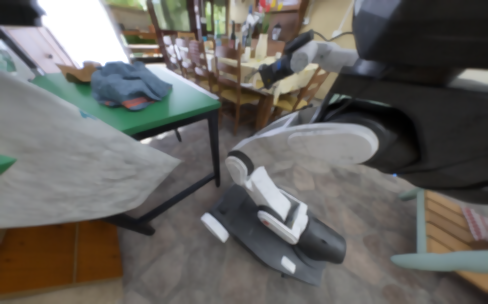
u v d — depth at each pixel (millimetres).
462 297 635
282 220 558
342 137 207
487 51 106
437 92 143
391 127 194
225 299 586
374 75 172
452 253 535
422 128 165
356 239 798
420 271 700
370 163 233
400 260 685
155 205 880
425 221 737
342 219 884
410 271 698
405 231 848
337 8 1969
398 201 1011
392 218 908
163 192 956
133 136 355
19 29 926
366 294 623
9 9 110
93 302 447
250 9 2898
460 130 148
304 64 421
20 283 304
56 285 363
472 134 145
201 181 802
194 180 1047
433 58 125
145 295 582
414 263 633
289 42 457
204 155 1267
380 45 137
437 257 570
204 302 577
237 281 631
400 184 1140
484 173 155
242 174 483
